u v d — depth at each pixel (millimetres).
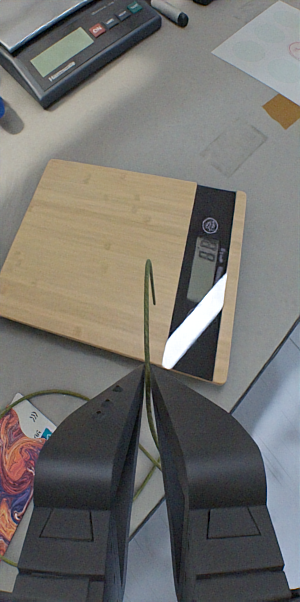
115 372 252
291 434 374
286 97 363
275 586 50
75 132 372
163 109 372
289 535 330
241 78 384
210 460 66
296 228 288
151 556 339
